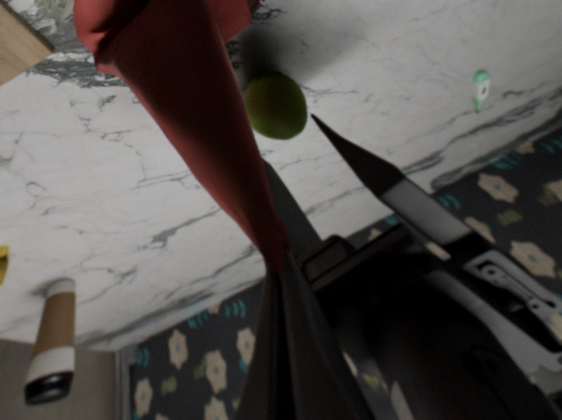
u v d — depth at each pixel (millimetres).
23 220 325
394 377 109
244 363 549
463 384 96
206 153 91
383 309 121
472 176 586
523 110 494
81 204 335
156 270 477
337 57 308
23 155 274
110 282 460
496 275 127
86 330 541
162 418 548
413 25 311
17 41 204
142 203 364
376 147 436
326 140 391
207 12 135
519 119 510
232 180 83
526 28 365
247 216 79
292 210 193
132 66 139
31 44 208
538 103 494
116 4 200
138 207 367
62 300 392
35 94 242
